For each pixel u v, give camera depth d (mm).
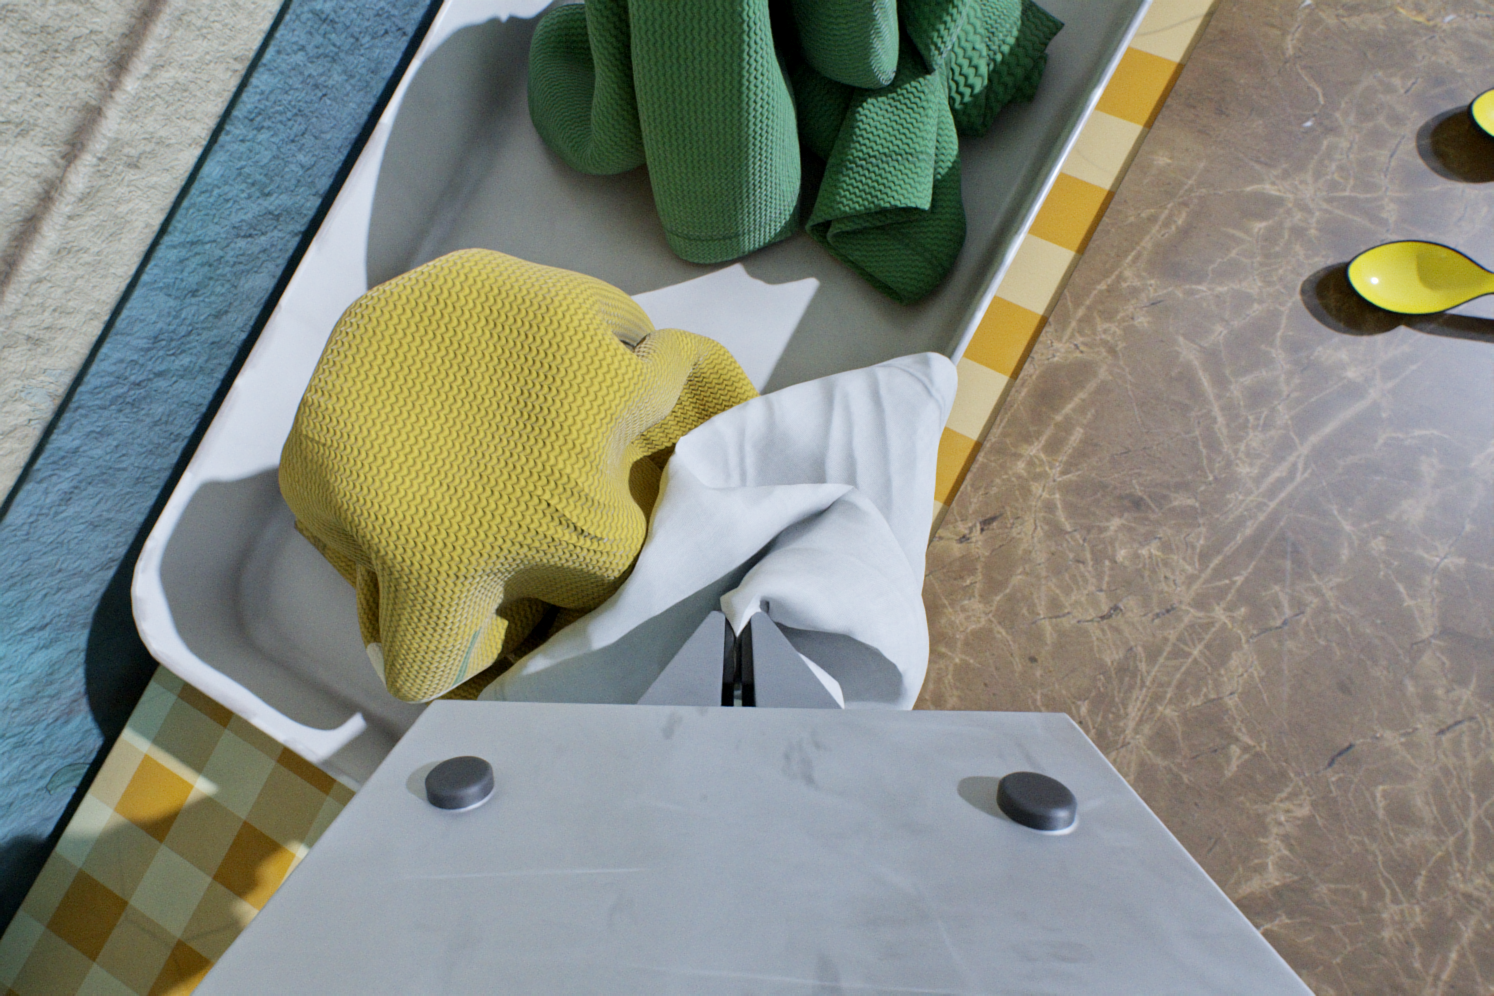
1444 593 217
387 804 62
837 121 233
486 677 235
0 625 236
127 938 266
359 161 228
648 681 206
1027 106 248
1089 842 56
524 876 54
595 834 58
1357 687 218
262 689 234
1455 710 214
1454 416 222
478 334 153
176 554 235
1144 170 241
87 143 168
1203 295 235
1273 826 217
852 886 52
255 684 234
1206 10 246
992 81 233
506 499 148
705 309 256
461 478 150
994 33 230
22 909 273
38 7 152
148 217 186
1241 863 217
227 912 262
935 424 197
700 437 194
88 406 226
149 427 249
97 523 248
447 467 151
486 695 199
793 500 177
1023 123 247
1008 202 245
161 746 272
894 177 223
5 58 151
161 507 269
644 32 178
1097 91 198
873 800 61
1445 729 214
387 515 148
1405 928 211
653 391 166
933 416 195
